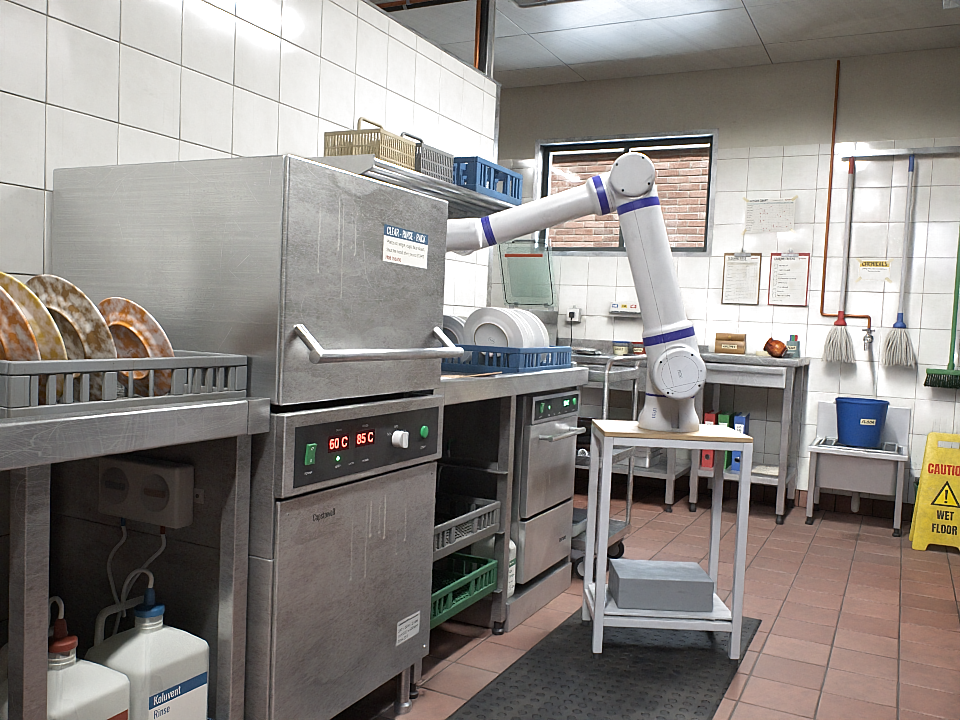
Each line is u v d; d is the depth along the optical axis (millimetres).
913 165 4675
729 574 3648
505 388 2654
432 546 2247
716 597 2844
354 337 1866
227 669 1667
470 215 3486
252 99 2577
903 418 4838
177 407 1458
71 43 2020
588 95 5649
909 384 4835
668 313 2509
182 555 1796
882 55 4843
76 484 1942
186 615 1796
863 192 4911
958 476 4177
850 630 3025
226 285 1715
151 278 1811
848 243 4956
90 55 2068
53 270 1954
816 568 3804
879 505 4926
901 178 4819
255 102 2590
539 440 2999
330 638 1860
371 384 1938
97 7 2076
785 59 5023
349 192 1814
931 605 3347
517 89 5882
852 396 4973
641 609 2690
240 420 1596
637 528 4409
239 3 2502
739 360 4675
